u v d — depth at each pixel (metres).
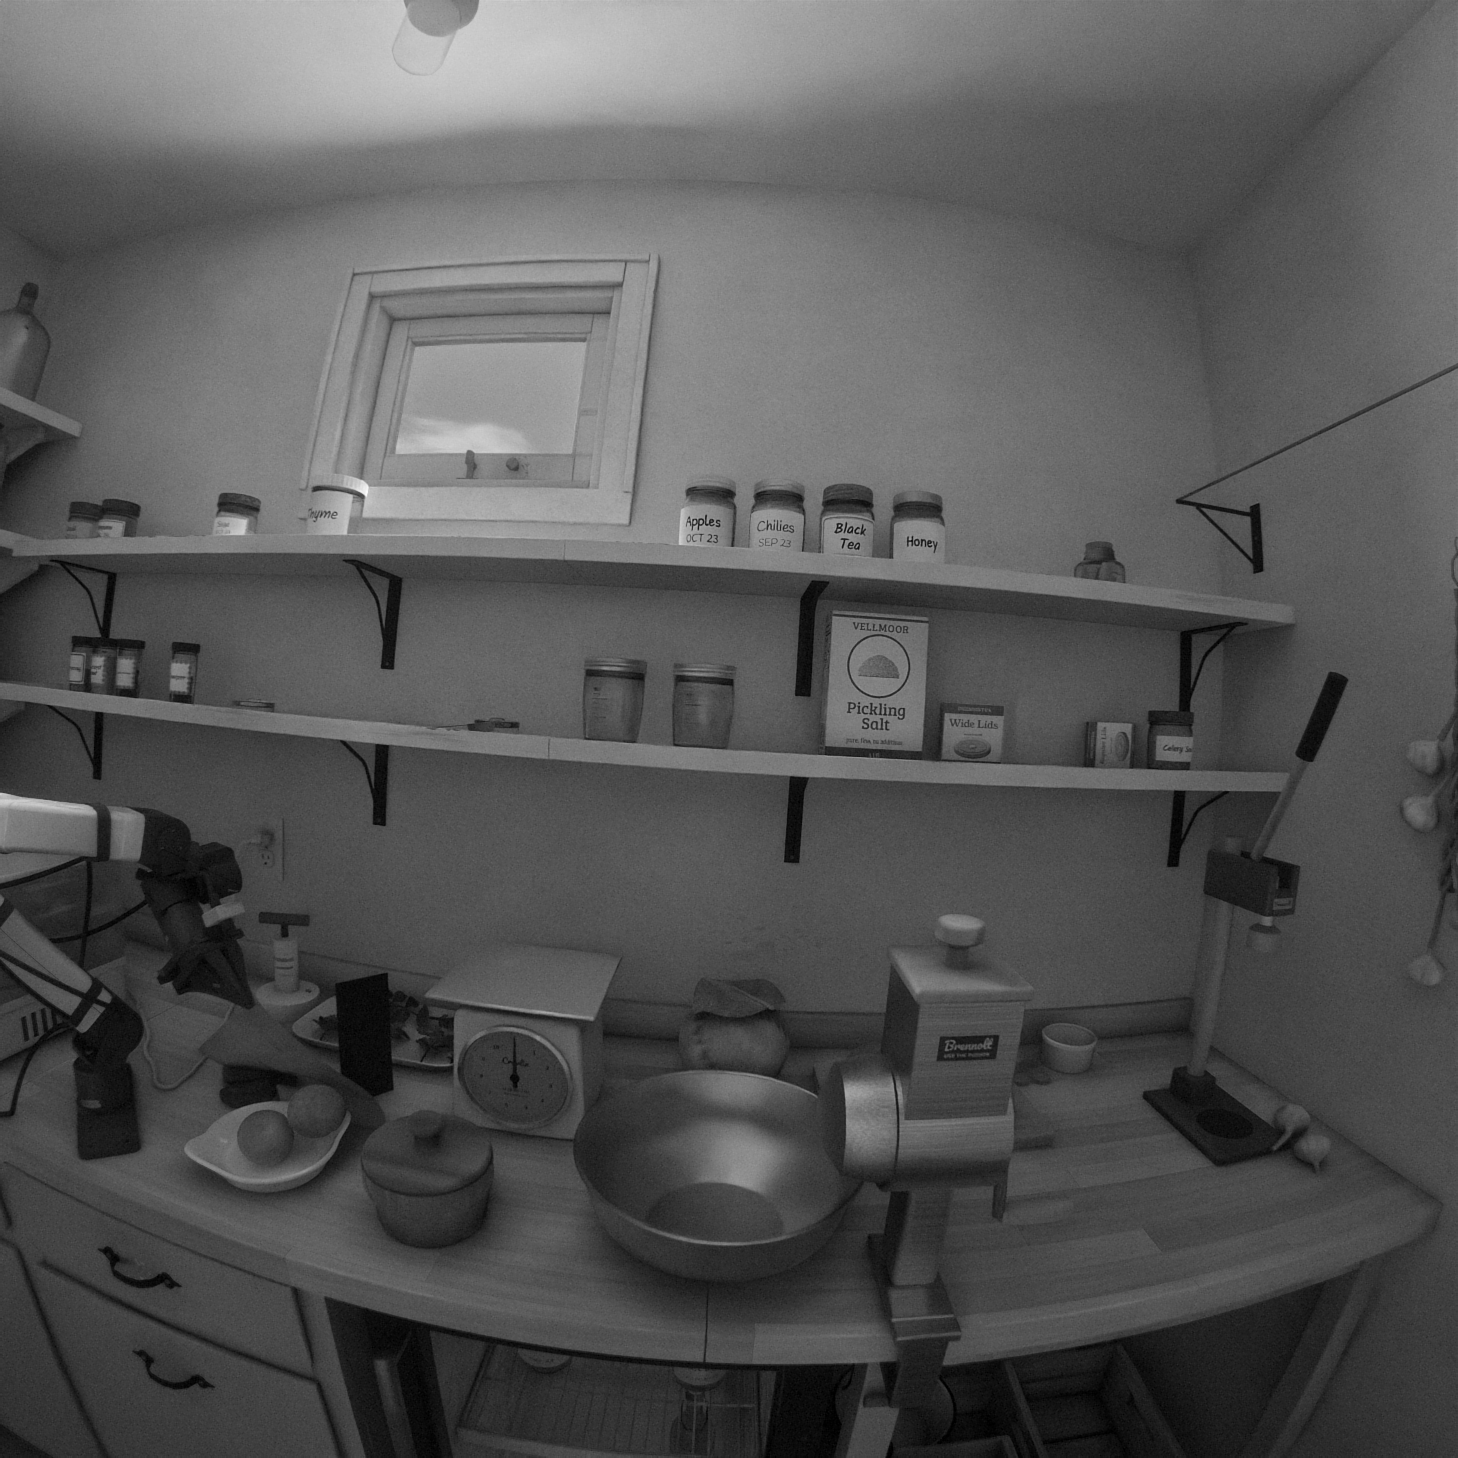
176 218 1.034
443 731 0.846
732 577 0.914
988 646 1.045
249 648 1.038
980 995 0.470
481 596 1.044
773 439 1.057
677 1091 0.708
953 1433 0.788
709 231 1.074
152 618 1.039
